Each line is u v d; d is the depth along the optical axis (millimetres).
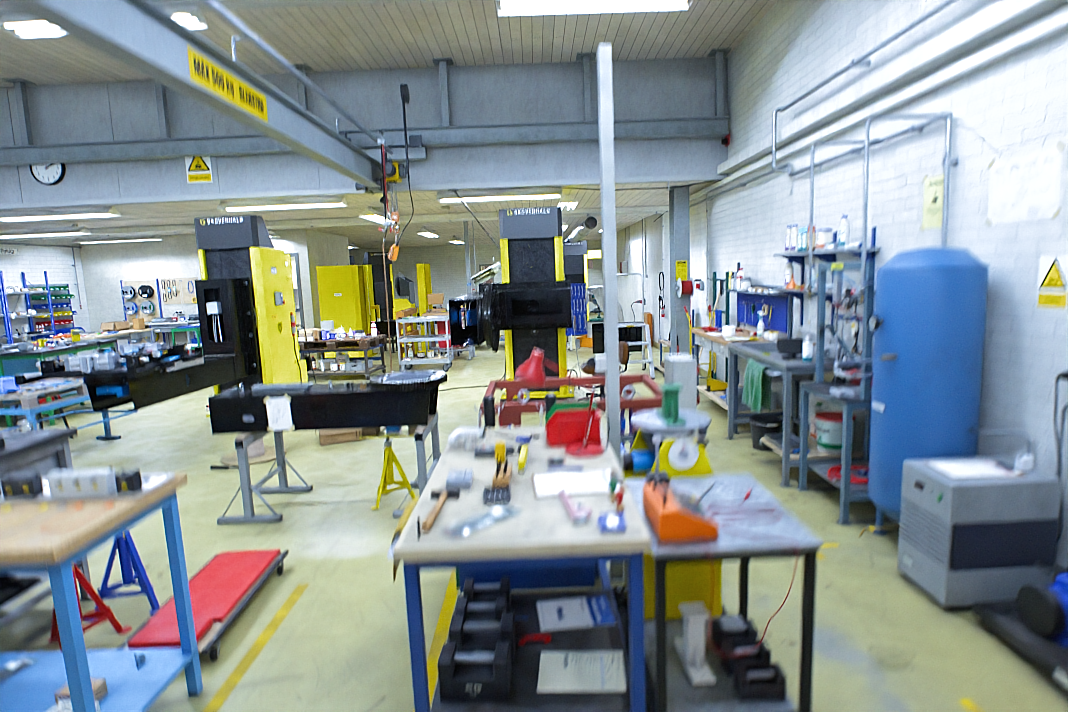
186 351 5422
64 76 6714
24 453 2688
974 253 3197
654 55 6901
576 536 1783
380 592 3054
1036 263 2795
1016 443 2959
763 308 6040
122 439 6344
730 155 7087
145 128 7035
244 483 3955
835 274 3791
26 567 1683
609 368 2947
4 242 10180
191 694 2319
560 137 6965
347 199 7862
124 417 7431
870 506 3875
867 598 2818
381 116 7059
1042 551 2633
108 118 7001
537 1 4661
